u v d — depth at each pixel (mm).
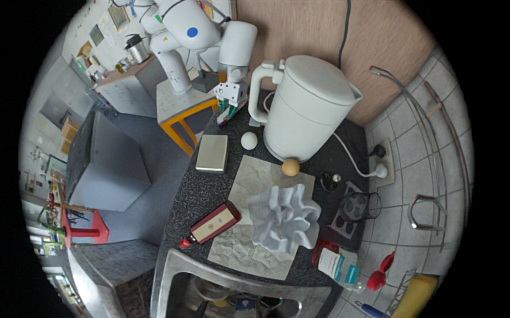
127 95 1055
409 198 135
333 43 187
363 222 278
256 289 234
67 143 932
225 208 271
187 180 331
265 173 336
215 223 262
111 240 992
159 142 1457
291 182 327
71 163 419
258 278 247
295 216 289
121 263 448
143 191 1203
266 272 253
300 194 290
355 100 137
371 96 258
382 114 274
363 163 342
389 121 240
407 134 163
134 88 913
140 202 1206
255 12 176
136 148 1317
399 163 192
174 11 87
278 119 237
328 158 348
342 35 151
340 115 160
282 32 217
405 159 170
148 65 808
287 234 276
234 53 202
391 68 132
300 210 295
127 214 1146
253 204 305
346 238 269
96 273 201
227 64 223
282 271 252
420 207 92
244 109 405
